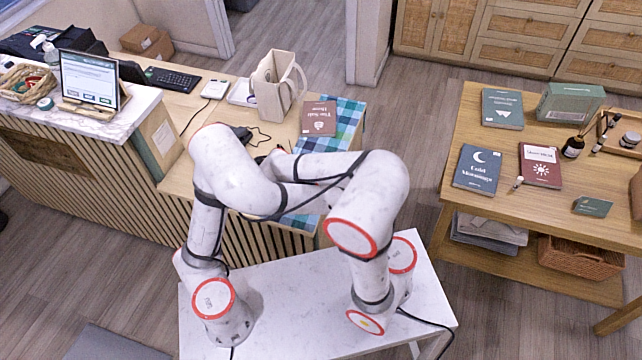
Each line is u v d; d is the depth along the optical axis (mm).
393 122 2846
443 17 2856
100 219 2257
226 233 1799
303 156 1032
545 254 1803
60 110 1439
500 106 1729
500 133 1668
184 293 1319
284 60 1823
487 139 1651
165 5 3148
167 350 1963
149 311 2085
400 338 1208
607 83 2852
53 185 2084
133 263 2255
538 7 2622
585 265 1753
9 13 2430
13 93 1405
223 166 867
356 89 3075
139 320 2058
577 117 1657
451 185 1518
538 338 1932
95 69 1375
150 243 2329
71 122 1399
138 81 1612
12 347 2000
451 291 2088
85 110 1418
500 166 1563
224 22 3148
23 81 1500
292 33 3561
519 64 2969
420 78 3124
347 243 791
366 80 3049
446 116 2862
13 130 1704
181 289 1328
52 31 2084
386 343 1200
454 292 2084
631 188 1472
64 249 2326
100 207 2105
